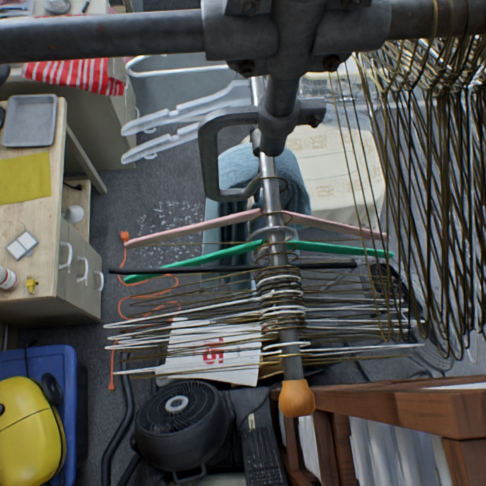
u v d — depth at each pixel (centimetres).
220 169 64.1
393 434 66.6
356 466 76.1
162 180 255.5
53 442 158.2
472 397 34.4
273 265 44.4
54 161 168.8
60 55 28.6
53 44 28.0
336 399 70.5
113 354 220.9
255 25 27.7
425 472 54.7
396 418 45.4
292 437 142.8
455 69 35.4
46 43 27.9
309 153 219.3
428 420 38.0
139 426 149.5
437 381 90.8
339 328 56.6
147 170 257.7
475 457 33.2
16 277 150.9
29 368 182.9
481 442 33.5
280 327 42.3
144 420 152.3
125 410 212.3
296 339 41.8
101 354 221.2
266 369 219.0
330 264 61.4
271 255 44.9
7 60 28.7
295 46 28.8
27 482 151.9
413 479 54.0
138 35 28.0
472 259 40.6
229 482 154.9
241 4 26.2
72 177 235.6
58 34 27.7
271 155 43.4
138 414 156.1
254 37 28.1
